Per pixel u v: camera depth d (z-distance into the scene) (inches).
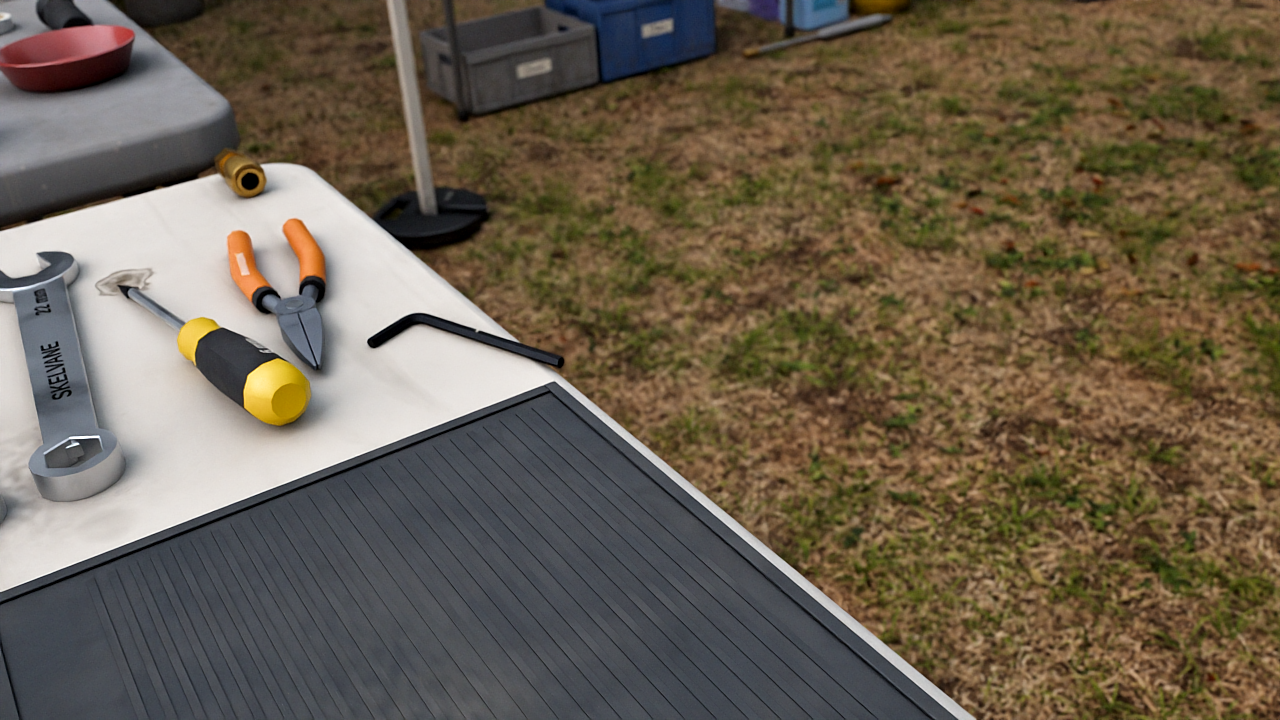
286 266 26.63
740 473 67.93
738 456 68.87
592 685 15.14
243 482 19.60
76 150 31.95
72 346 23.27
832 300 84.58
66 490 19.28
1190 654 53.51
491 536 17.82
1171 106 113.76
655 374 77.56
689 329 82.45
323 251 27.20
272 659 15.87
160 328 24.44
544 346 81.50
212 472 19.90
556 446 19.74
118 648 16.18
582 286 89.01
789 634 15.70
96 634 16.47
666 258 89.82
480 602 16.61
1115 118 112.31
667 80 128.70
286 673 15.63
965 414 71.26
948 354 77.64
